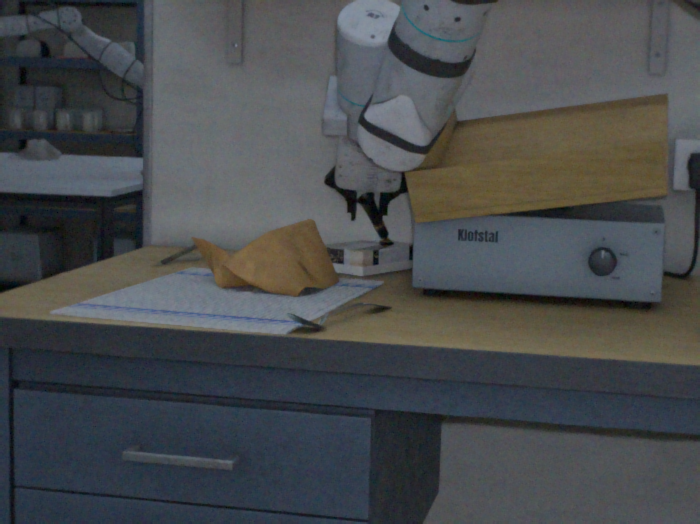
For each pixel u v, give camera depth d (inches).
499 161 68.86
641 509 86.80
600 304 71.85
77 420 64.58
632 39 83.04
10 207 261.64
